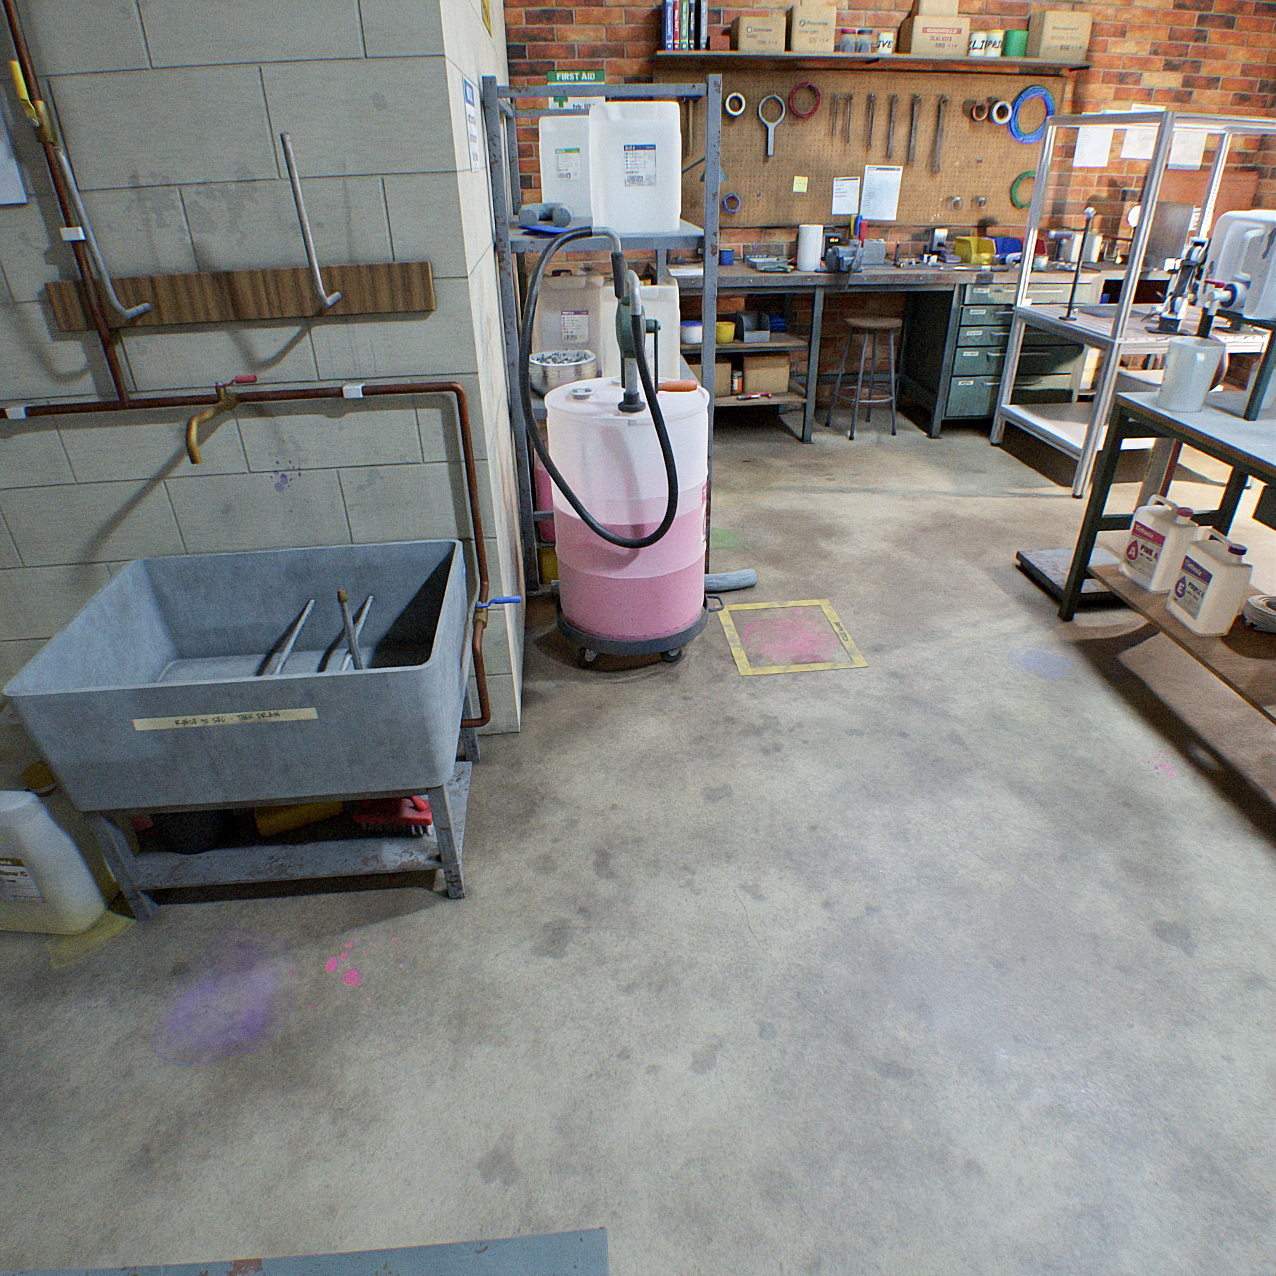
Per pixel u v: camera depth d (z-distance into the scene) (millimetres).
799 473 4167
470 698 2140
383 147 1576
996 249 4517
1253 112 4503
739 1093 1431
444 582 2002
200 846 1781
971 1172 1302
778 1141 1356
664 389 2172
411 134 1569
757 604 2978
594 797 2107
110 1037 1521
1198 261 3407
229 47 1460
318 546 1937
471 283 1776
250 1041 1520
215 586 1943
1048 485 3998
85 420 1776
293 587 1966
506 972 1655
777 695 2487
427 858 1779
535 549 2997
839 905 1792
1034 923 1736
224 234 1622
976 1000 1579
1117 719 2354
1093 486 2625
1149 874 1844
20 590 1962
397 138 1570
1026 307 4114
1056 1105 1393
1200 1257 1173
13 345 1679
